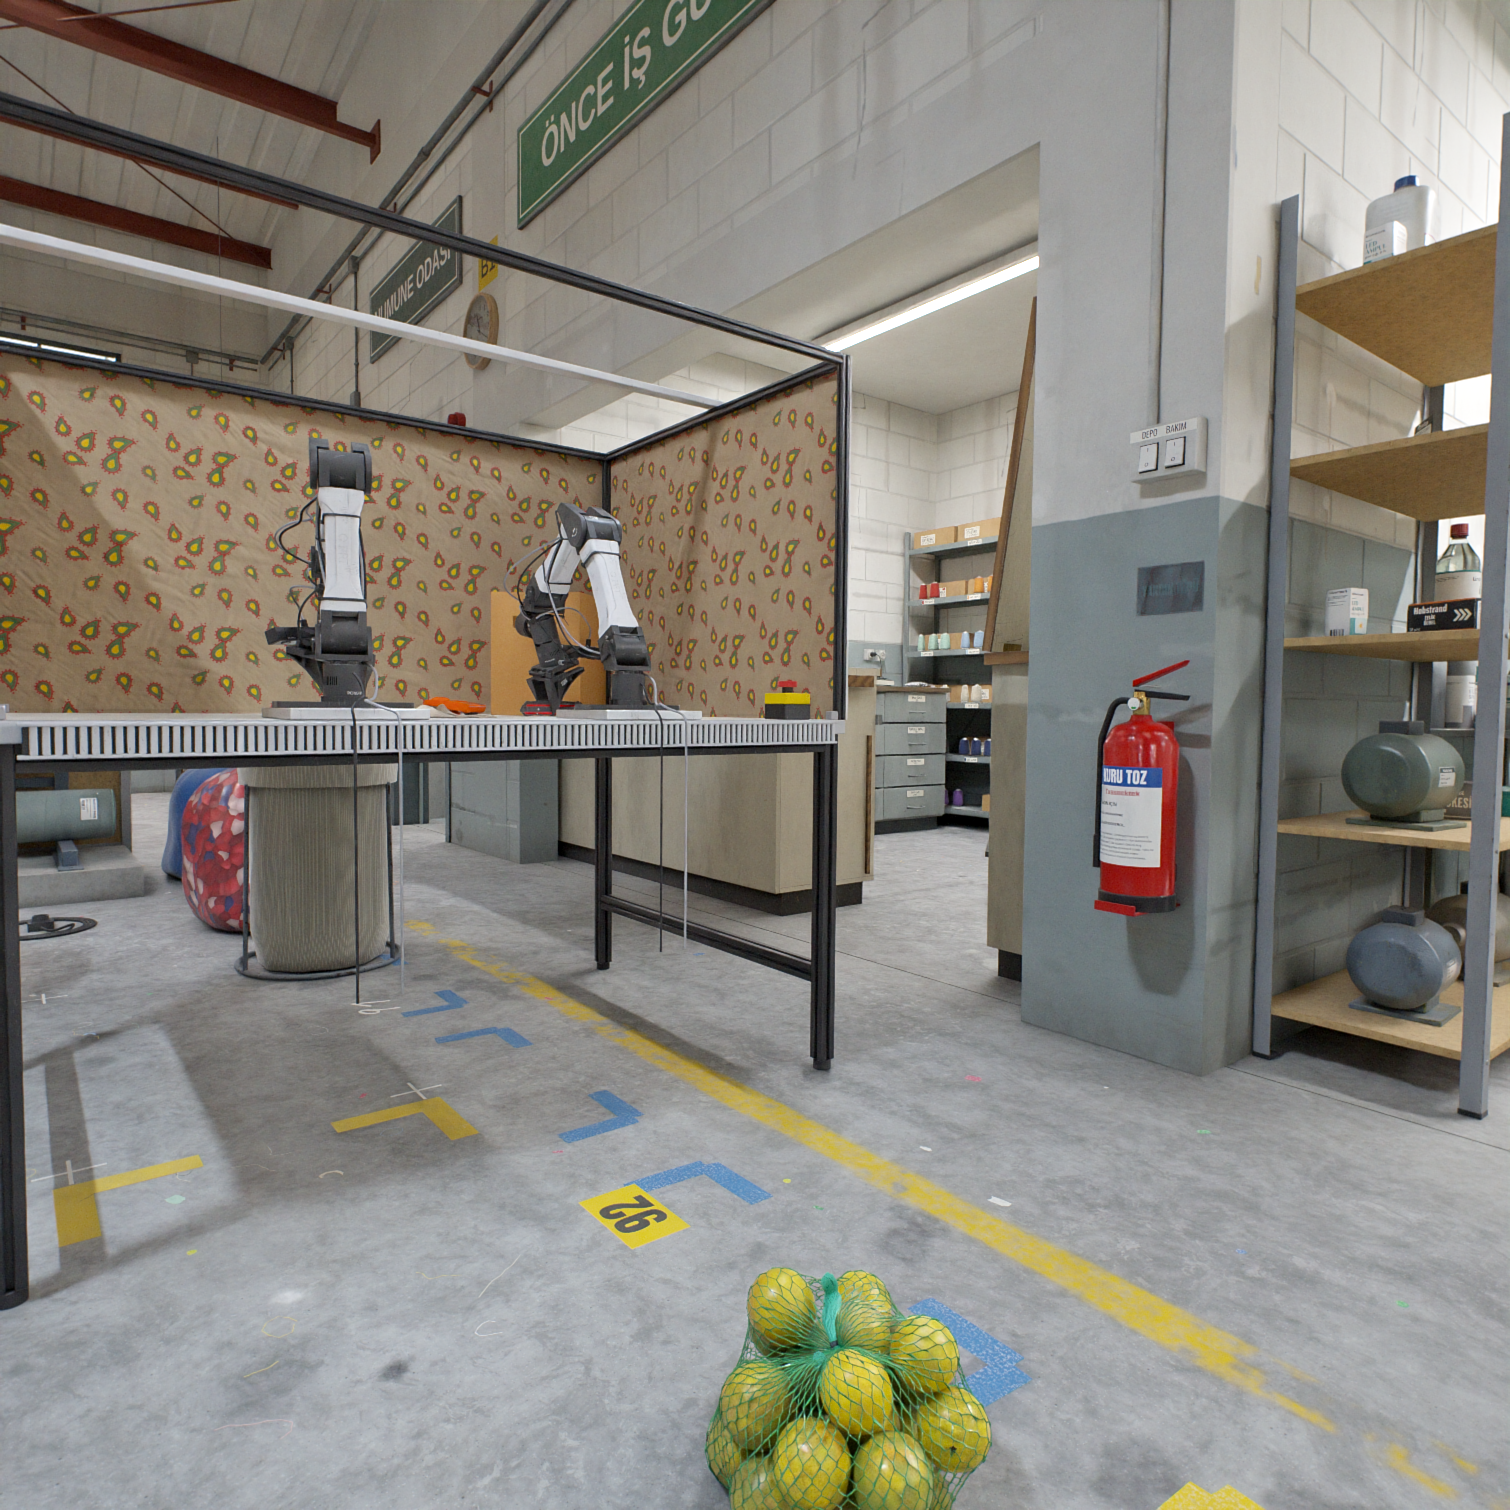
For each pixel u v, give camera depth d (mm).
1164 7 2008
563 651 2086
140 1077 1965
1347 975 2367
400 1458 977
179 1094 1882
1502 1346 1165
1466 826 2058
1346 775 2069
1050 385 2267
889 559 6464
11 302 7499
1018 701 2648
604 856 2784
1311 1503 931
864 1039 2230
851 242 2779
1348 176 2271
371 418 2383
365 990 2578
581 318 4059
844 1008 2460
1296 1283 1290
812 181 2904
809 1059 2100
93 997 2496
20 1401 1052
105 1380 1086
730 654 2333
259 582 2254
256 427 2237
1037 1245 1377
